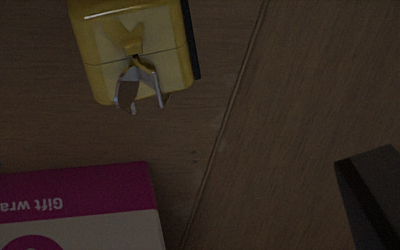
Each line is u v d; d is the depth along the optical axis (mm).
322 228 448
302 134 390
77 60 335
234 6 329
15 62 330
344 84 371
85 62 263
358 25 346
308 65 359
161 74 269
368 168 102
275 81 362
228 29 337
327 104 378
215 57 346
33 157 371
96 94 273
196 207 417
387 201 93
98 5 248
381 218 91
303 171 410
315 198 428
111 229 361
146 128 370
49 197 369
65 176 376
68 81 342
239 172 403
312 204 431
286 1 331
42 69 335
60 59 333
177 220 422
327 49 354
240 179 406
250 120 377
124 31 254
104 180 376
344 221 447
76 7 249
